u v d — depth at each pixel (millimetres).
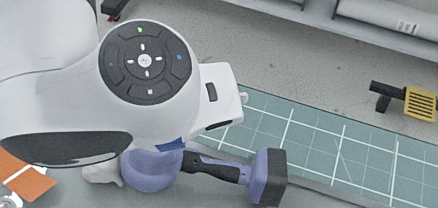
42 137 423
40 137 422
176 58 411
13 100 426
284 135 957
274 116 985
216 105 549
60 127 423
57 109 416
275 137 951
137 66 401
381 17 2281
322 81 2407
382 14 2276
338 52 2559
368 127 994
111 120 422
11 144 432
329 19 2357
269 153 835
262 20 2659
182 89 411
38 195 796
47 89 419
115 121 423
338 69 2475
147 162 776
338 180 903
